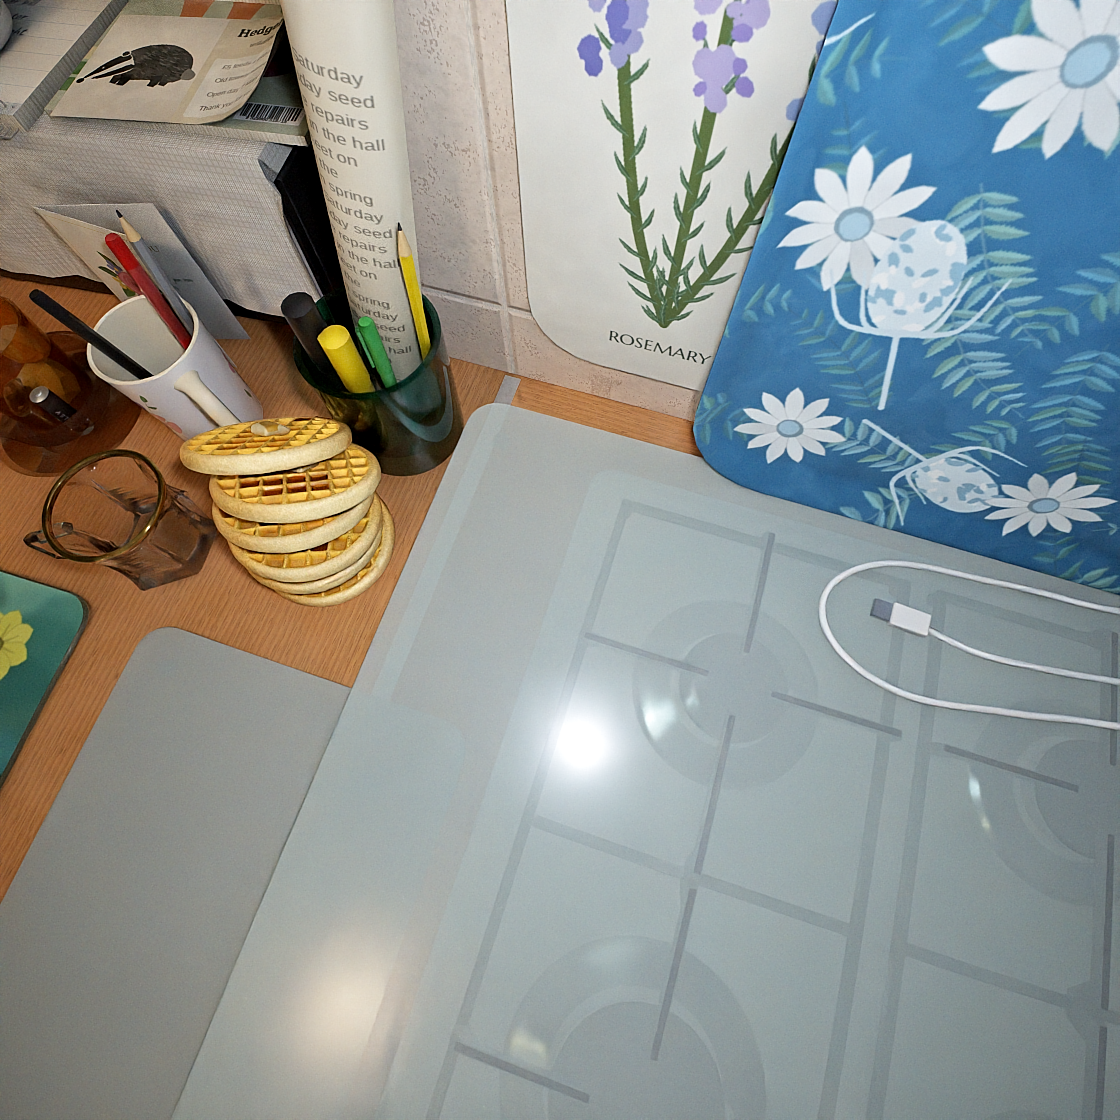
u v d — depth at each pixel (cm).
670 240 31.8
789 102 23.9
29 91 35.6
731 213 29.3
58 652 41.2
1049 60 19.0
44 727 40.1
